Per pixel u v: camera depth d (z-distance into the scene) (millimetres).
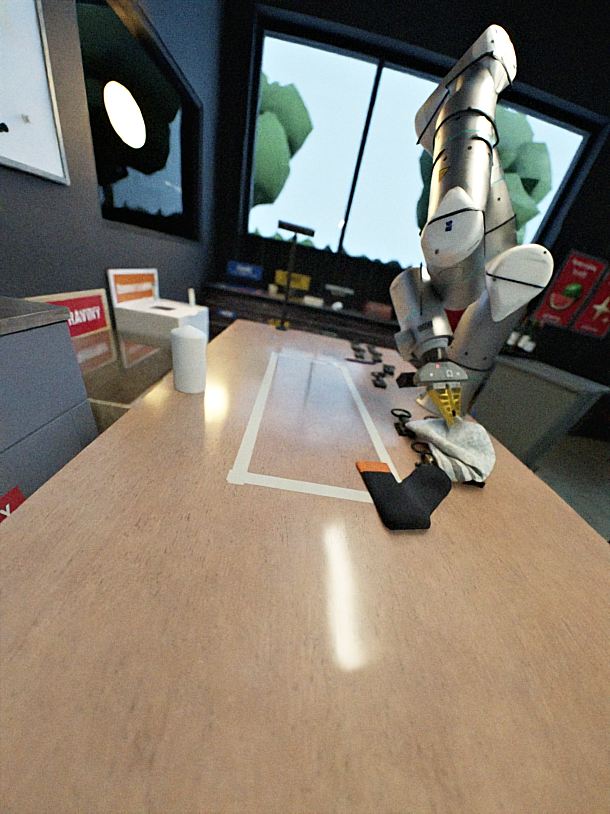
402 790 161
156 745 160
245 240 2229
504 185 539
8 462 415
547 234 2191
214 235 2174
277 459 434
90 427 600
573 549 381
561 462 2480
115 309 1119
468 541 359
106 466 352
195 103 1462
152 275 1354
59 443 516
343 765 167
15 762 141
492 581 310
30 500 287
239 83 1709
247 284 2409
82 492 310
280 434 499
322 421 574
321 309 2080
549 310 2429
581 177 1924
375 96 1802
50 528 266
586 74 1575
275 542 304
